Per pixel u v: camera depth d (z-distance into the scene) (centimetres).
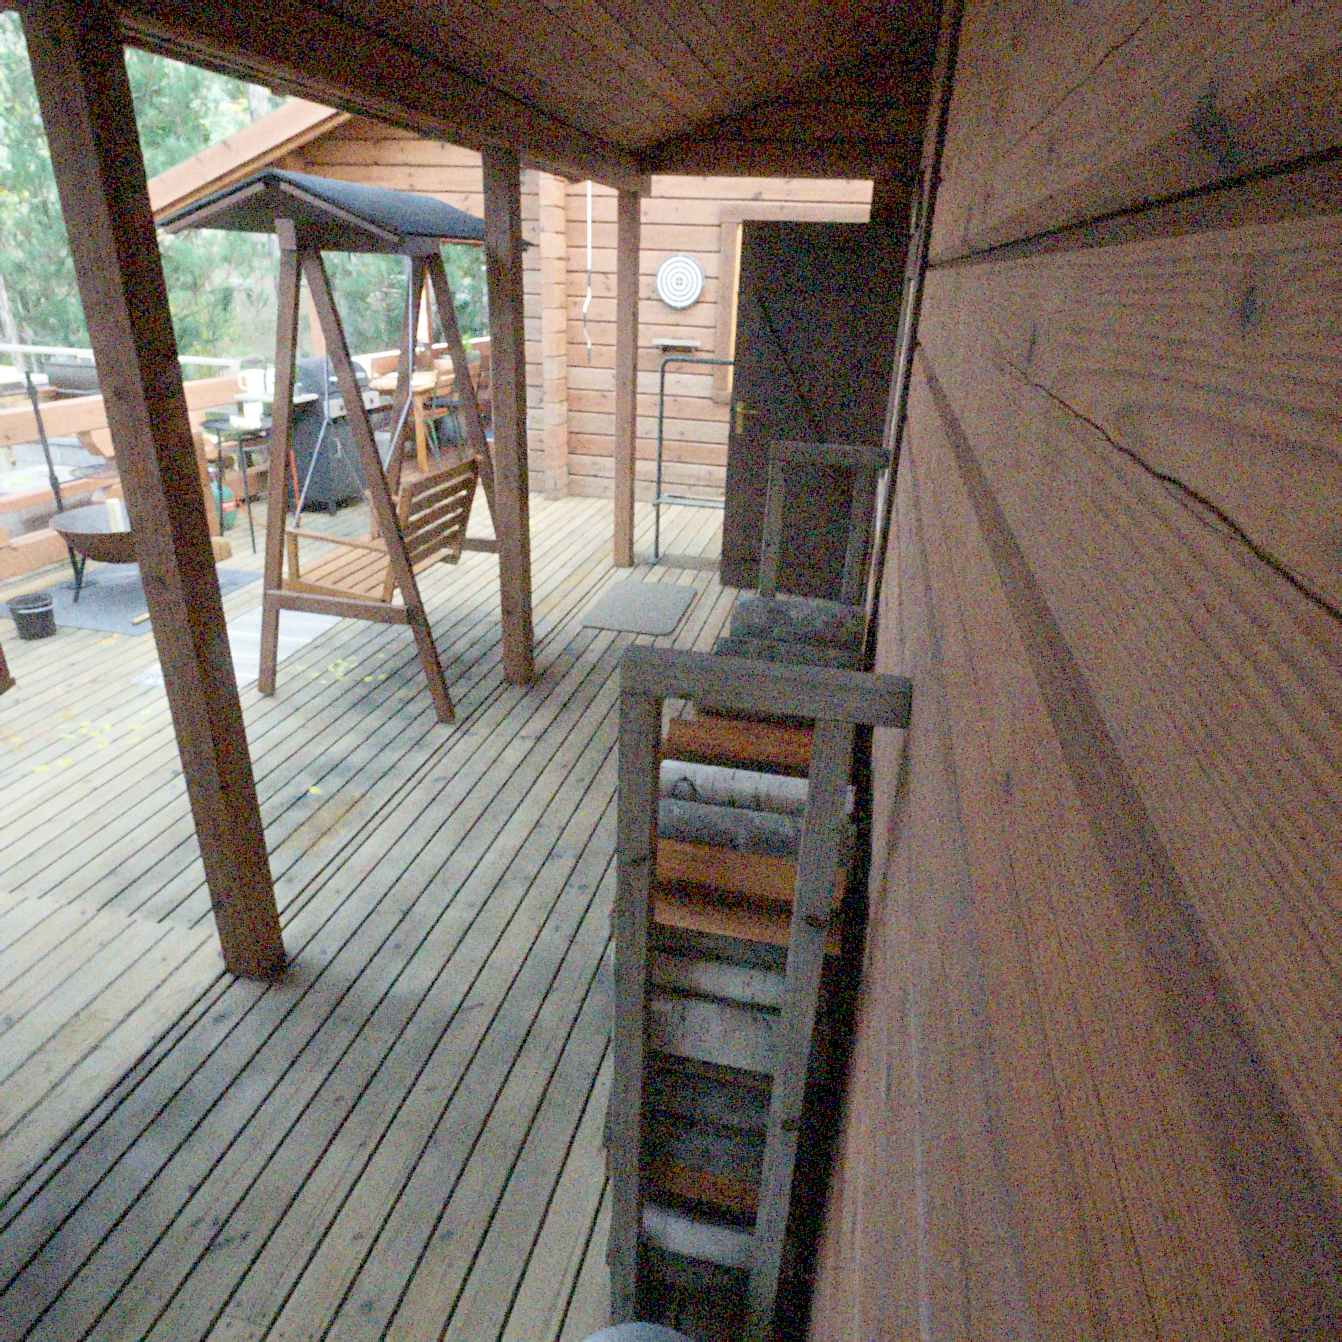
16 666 391.0
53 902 251.7
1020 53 71.5
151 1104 194.0
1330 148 20.4
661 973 131.1
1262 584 17.8
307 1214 173.0
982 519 61.1
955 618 67.2
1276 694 16.7
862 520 237.7
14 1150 182.7
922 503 118.8
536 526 630.9
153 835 282.6
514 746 343.3
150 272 166.3
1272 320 18.9
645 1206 153.5
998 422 57.6
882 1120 74.6
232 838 210.6
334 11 211.5
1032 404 46.2
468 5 231.9
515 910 257.0
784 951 121.7
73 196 156.6
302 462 620.9
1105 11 40.3
